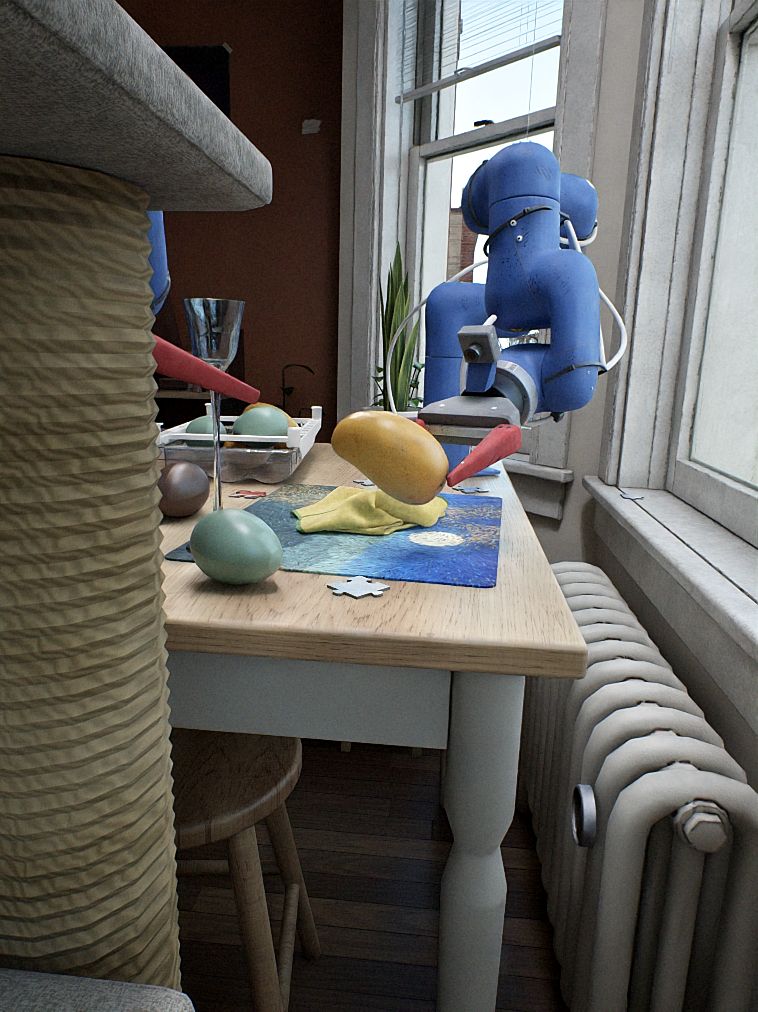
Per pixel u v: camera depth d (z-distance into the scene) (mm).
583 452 1663
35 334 226
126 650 267
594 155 1552
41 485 237
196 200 280
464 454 1036
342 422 616
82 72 155
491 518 789
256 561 524
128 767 277
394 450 590
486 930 552
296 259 2975
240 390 514
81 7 144
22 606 242
